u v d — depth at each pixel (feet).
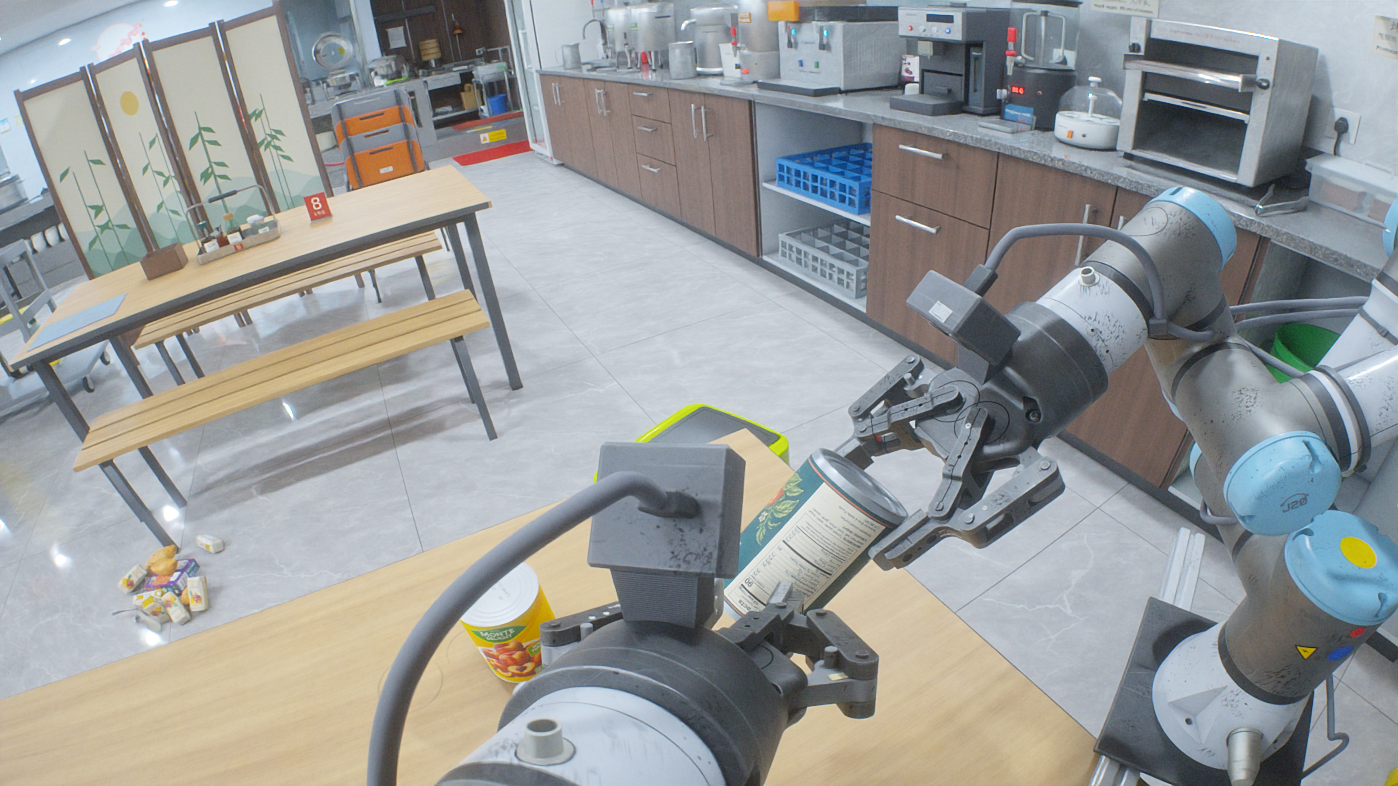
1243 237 3.508
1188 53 4.280
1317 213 3.465
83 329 4.648
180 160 8.187
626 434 6.655
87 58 16.089
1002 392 1.112
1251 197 3.724
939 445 1.131
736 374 7.458
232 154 8.958
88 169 7.639
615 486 0.476
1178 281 1.018
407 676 0.372
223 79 8.362
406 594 2.045
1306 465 0.775
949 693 1.603
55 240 14.825
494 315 6.935
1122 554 4.669
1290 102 3.484
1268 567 1.073
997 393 1.122
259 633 1.885
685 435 4.229
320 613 1.970
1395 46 2.984
